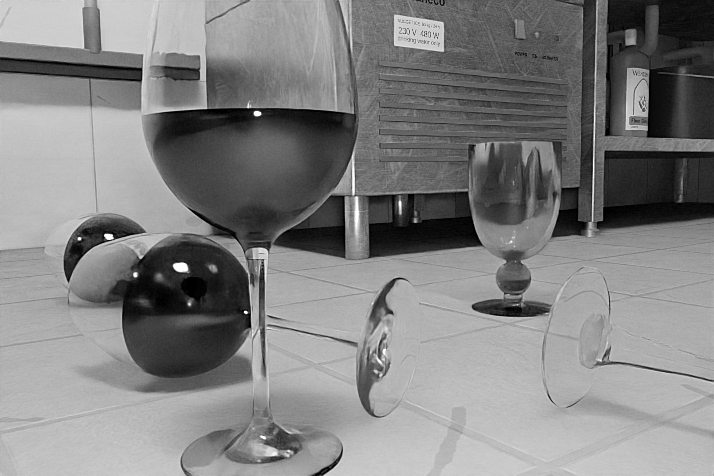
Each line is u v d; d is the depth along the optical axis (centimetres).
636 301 65.9
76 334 55.9
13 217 123.0
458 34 104.1
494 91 109.8
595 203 128.8
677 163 250.9
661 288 72.8
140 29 134.1
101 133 131.1
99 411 37.4
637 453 30.7
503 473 28.9
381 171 97.2
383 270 89.6
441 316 60.5
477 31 106.5
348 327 56.8
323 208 163.1
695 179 250.6
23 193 123.7
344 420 35.4
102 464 30.5
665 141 141.8
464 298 68.9
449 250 111.1
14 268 97.6
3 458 31.3
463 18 104.5
